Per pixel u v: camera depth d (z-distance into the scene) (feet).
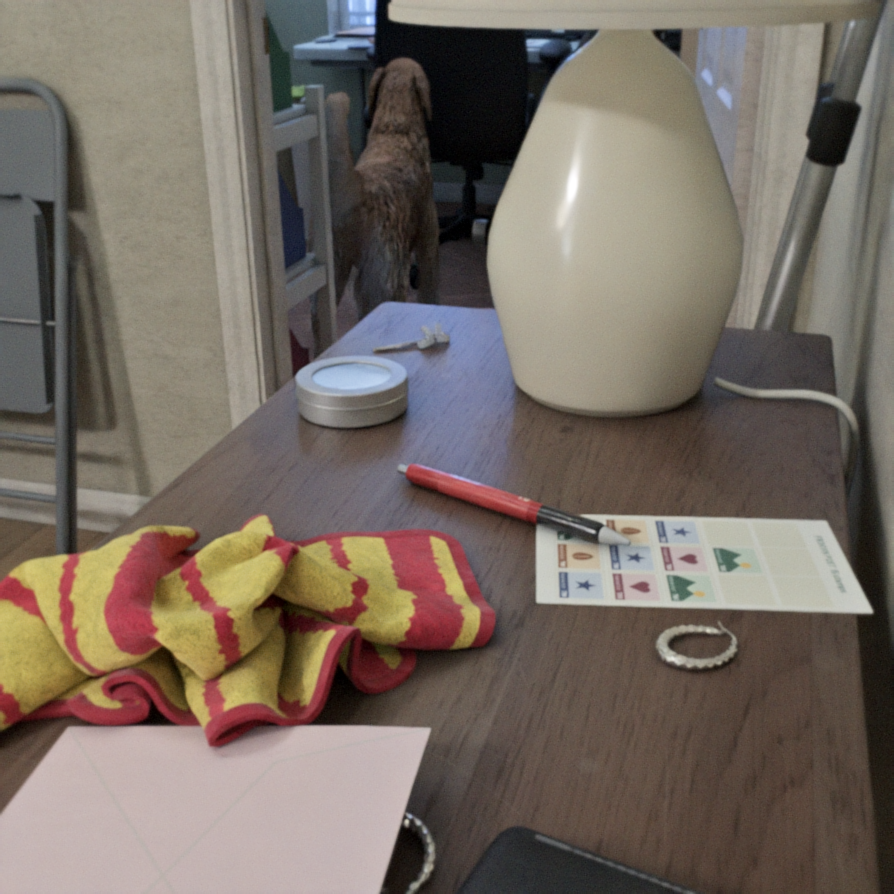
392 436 2.044
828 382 2.269
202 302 6.358
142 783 1.161
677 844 1.101
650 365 2.031
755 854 1.087
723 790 1.171
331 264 8.110
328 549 1.615
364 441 2.025
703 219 1.952
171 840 1.072
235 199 6.002
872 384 2.217
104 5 5.806
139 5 5.750
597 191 1.923
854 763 1.207
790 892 1.043
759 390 2.188
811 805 1.149
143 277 6.405
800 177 3.050
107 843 1.083
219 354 6.466
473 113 11.610
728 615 1.479
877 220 2.481
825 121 2.664
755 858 1.083
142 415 6.804
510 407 2.167
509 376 2.326
